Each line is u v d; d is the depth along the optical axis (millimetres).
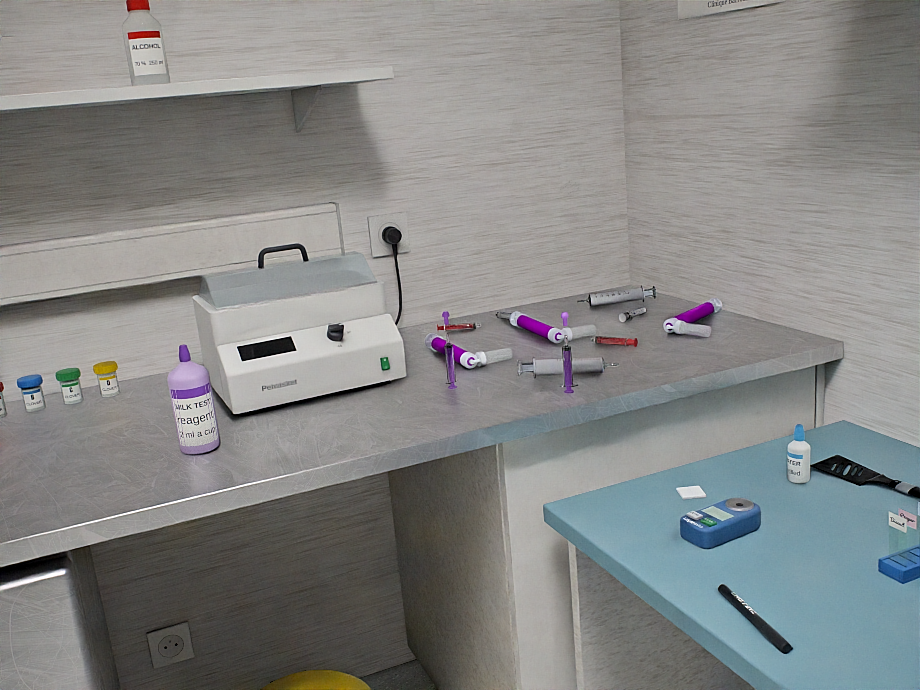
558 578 1477
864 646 976
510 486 1402
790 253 1644
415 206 1890
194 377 1285
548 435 1410
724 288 1831
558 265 2056
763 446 1513
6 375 1646
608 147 2043
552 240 2036
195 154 1695
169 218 1701
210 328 1475
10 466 1331
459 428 1321
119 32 1601
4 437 1462
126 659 1849
